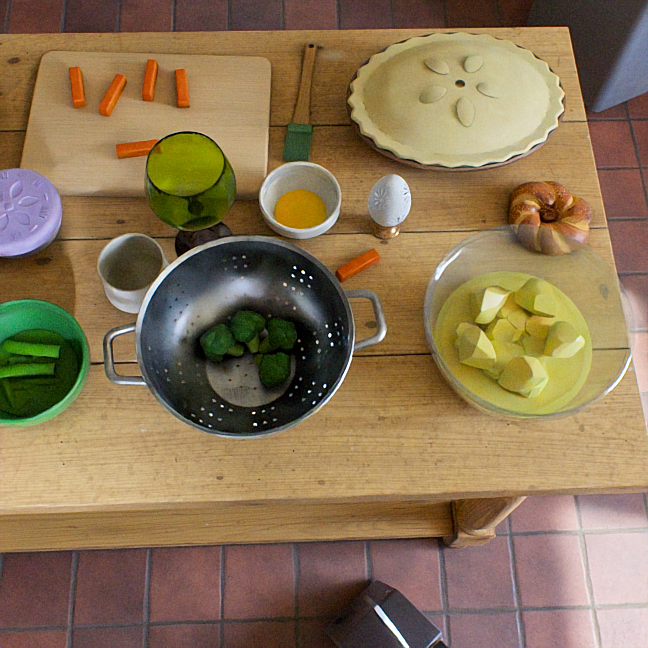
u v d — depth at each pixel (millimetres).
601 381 1010
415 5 2420
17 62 1181
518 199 1085
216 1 2408
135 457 958
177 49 1197
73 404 982
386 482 954
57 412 901
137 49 1195
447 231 1091
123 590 1754
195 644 1715
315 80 1181
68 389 944
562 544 1815
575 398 1000
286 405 951
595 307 1049
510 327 985
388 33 1219
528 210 1070
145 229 1078
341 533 1592
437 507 1616
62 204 1090
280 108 1160
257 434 846
